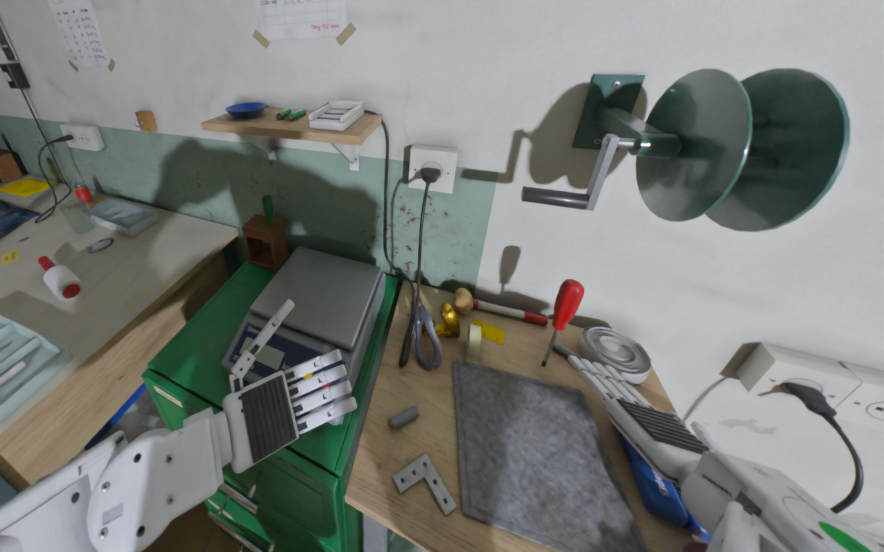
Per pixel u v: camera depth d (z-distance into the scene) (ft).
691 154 1.039
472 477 1.354
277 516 1.876
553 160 1.718
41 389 1.761
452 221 2.127
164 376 1.878
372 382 1.884
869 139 1.223
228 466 1.881
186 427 1.068
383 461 1.435
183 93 2.712
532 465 1.382
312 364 1.418
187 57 2.526
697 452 1.177
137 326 2.333
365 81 1.984
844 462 1.722
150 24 2.549
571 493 1.294
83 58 3.099
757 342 1.663
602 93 1.501
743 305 1.622
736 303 1.631
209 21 2.295
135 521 0.911
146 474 0.969
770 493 0.904
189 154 3.016
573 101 1.572
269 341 1.815
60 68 3.338
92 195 3.910
